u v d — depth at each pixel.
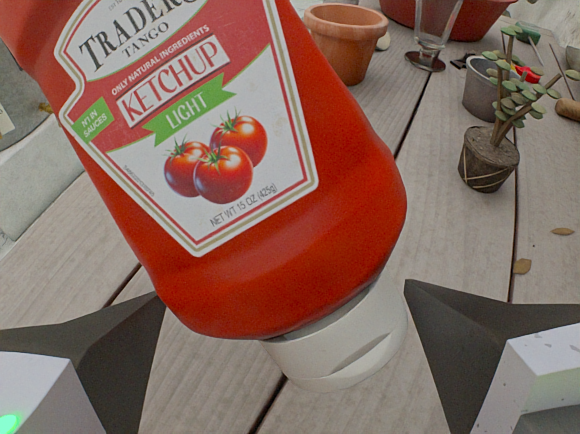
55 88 0.077
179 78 0.076
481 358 0.065
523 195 0.301
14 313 0.208
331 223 0.084
